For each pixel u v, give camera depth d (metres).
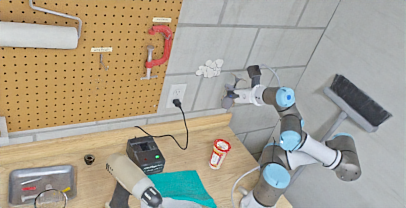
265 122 1.759
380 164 1.354
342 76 1.423
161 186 1.177
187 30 1.127
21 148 1.072
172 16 1.036
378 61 1.317
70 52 0.945
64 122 1.089
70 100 1.047
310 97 1.617
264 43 1.361
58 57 0.937
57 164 1.136
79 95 1.051
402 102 1.256
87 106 1.094
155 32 1.018
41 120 1.040
